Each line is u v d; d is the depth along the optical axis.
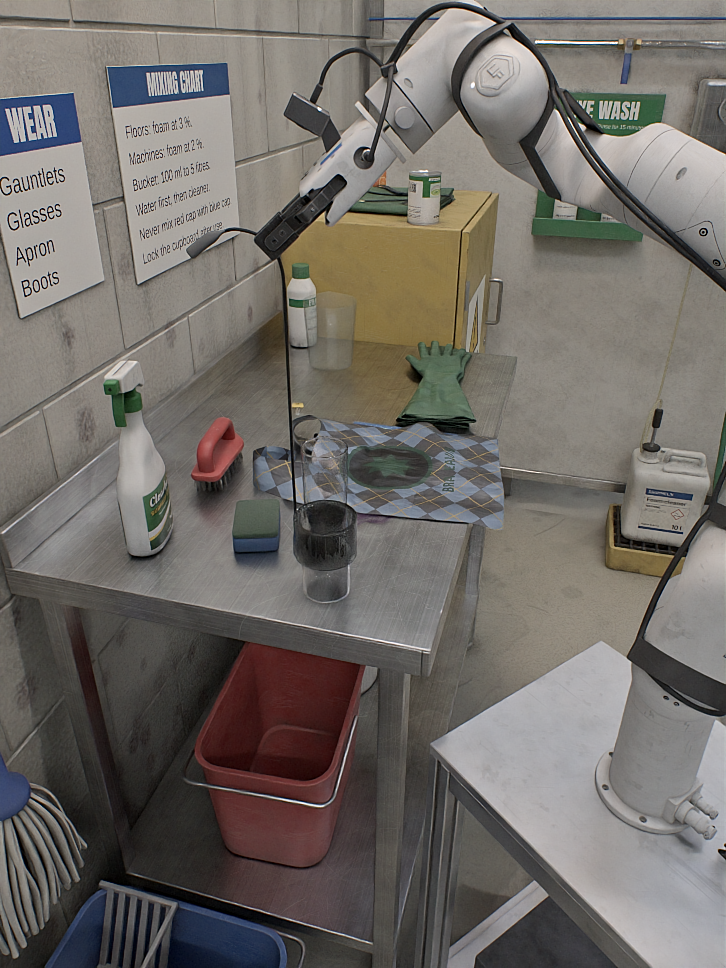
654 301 2.385
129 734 1.462
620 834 0.889
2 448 1.010
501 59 0.673
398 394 1.574
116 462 1.252
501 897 1.546
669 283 2.347
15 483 1.044
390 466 1.280
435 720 1.693
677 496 2.395
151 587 1.007
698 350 2.420
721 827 0.898
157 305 1.338
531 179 0.782
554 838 0.883
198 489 1.224
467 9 0.692
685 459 2.459
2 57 0.915
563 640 2.220
